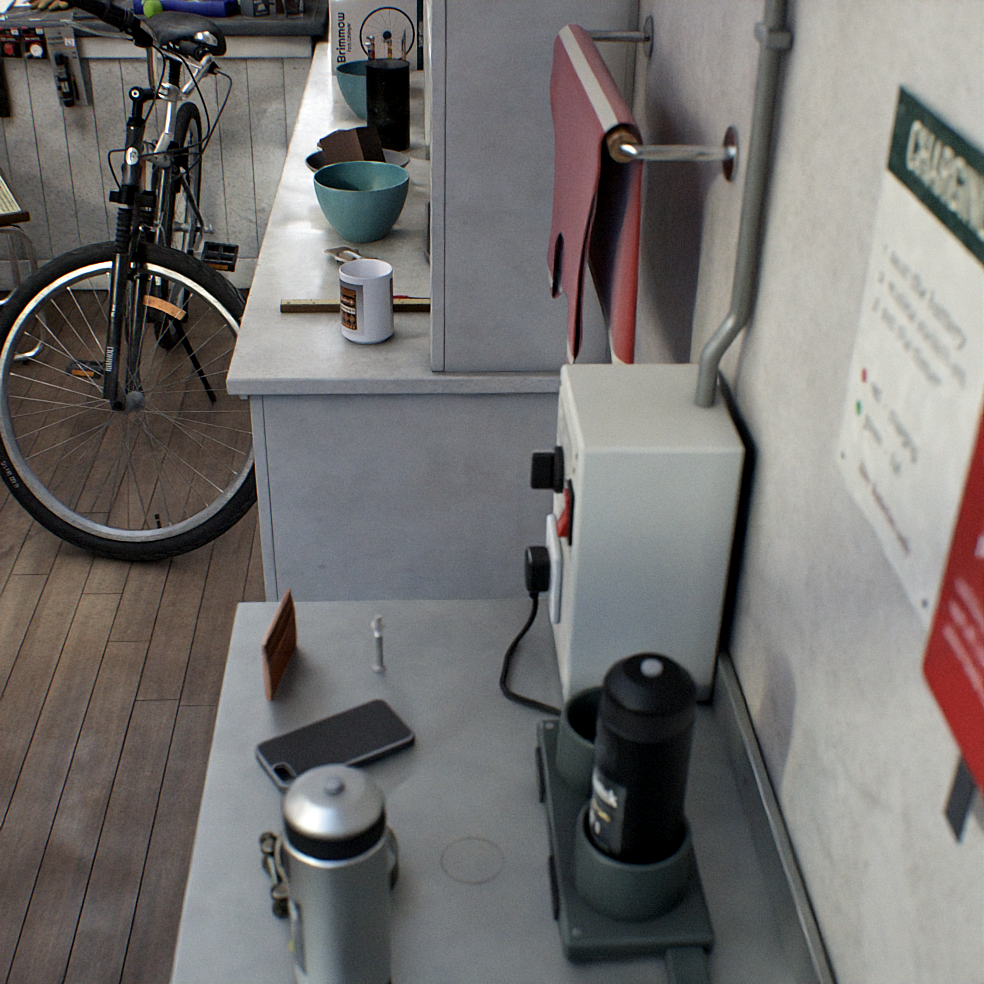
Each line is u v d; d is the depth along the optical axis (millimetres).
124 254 2942
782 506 1152
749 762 1217
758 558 1235
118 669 2739
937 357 794
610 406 1276
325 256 2521
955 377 767
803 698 1093
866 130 921
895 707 880
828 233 1012
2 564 3048
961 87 757
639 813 1048
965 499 660
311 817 915
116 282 2895
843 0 963
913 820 848
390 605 1501
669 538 1260
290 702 1353
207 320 4238
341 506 2227
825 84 1011
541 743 1282
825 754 1034
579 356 2112
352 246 2569
